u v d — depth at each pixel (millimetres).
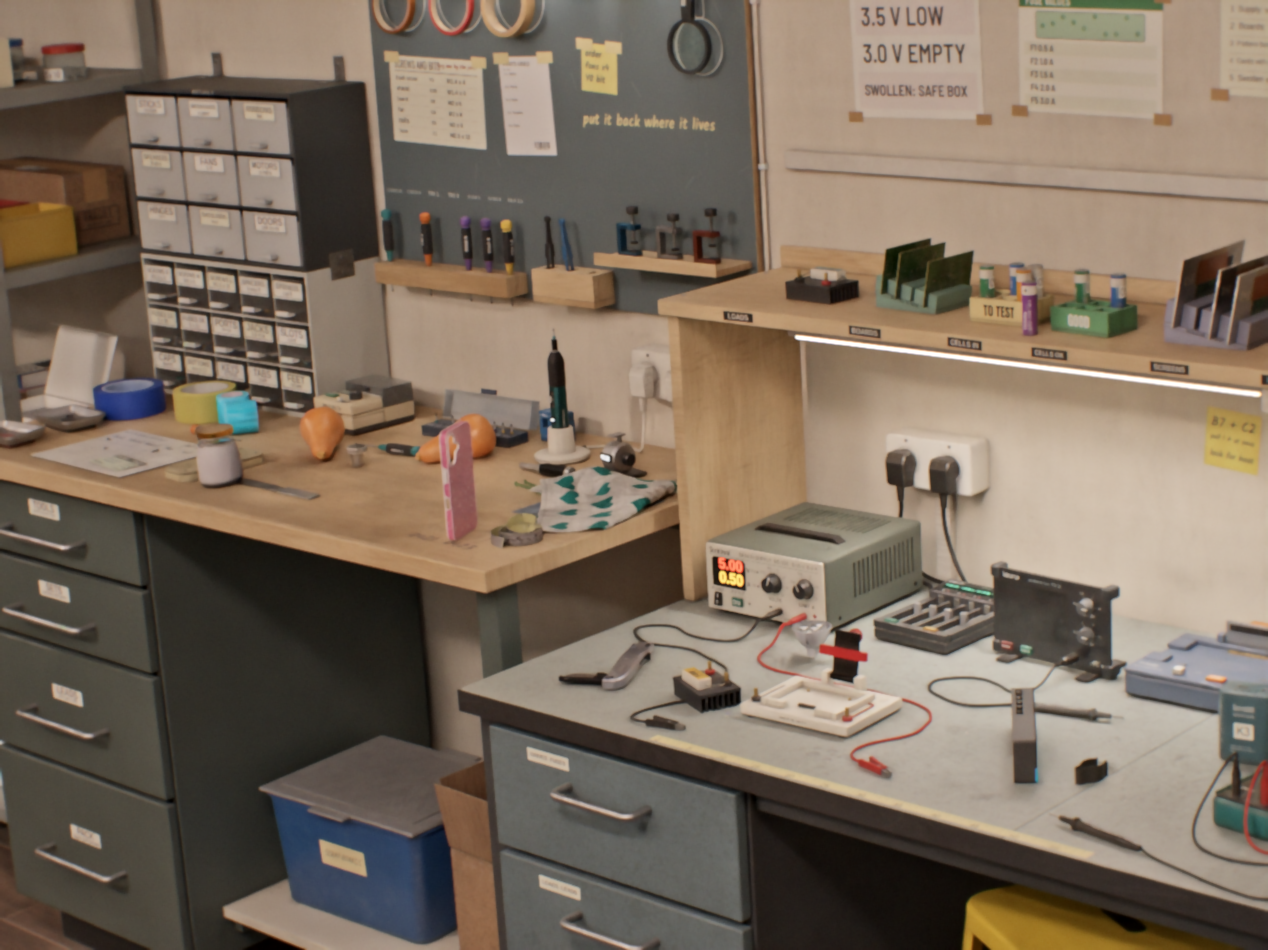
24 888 4267
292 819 3939
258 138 4015
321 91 3988
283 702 4047
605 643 3282
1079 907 2726
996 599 3127
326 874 3924
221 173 4098
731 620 3342
